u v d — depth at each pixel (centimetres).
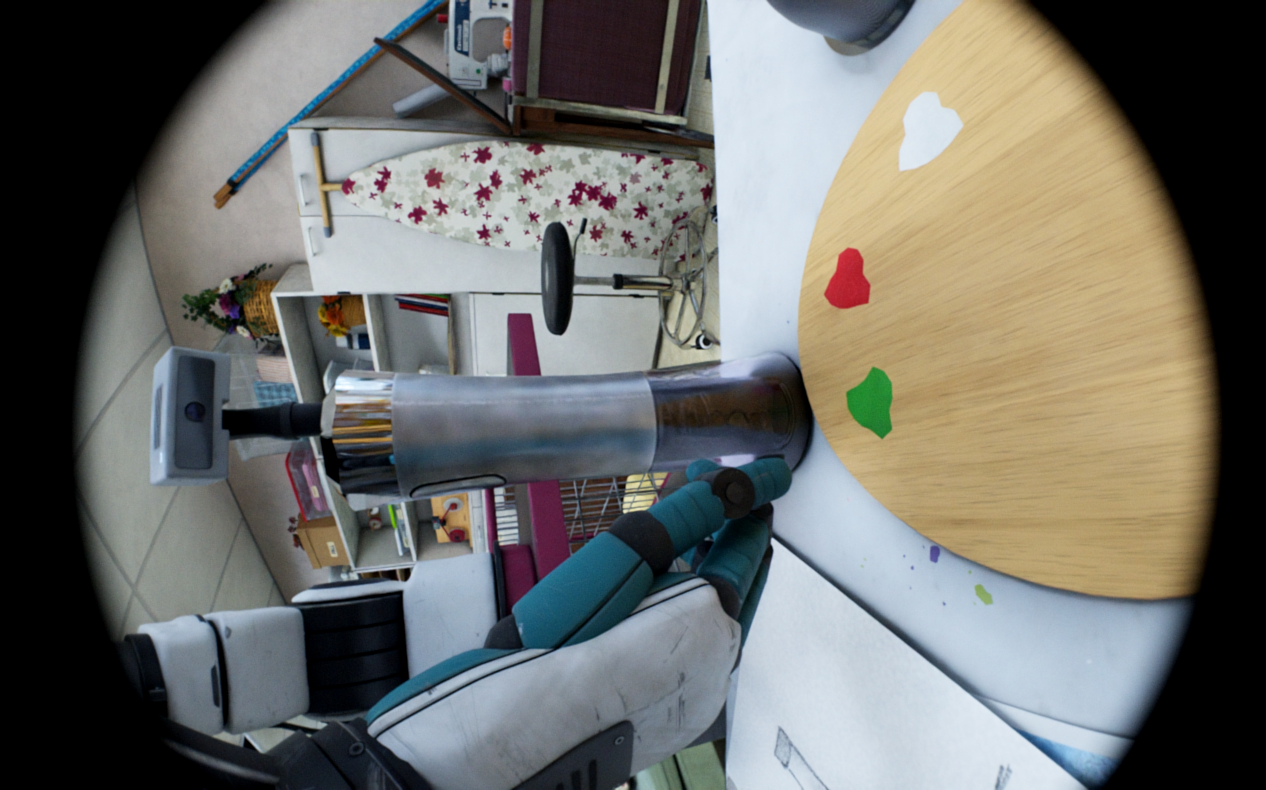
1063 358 14.8
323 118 169.8
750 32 30.8
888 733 23.0
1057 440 15.2
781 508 32.0
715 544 17.0
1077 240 13.9
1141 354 12.4
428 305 214.0
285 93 167.8
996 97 15.7
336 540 266.9
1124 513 13.2
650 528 14.8
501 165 166.8
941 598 20.6
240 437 58.4
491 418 23.7
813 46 25.3
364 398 21.9
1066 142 13.6
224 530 247.8
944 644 20.5
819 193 26.3
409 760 10.2
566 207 180.3
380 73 175.3
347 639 41.0
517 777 10.7
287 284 188.5
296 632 39.7
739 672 37.6
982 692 18.6
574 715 11.7
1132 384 12.8
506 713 11.0
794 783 30.8
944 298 19.0
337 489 22.0
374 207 165.1
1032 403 15.9
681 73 108.5
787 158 28.7
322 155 155.4
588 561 14.0
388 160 157.6
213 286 199.7
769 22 28.7
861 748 24.8
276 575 308.0
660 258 188.3
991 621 18.3
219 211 183.6
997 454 17.3
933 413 20.0
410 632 44.5
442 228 174.9
